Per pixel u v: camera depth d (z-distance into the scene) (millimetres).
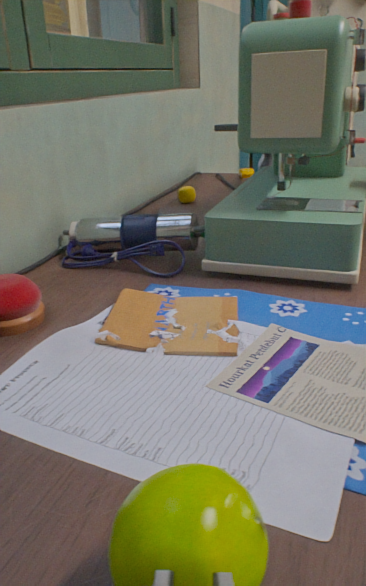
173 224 651
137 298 532
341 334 464
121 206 917
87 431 351
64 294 585
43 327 508
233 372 411
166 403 377
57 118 705
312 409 361
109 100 837
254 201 646
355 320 488
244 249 582
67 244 762
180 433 344
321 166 762
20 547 267
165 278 616
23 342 480
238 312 517
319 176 772
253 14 2326
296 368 412
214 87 1370
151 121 1003
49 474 316
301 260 563
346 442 326
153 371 419
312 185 720
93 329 484
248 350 440
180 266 612
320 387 385
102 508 288
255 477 304
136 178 964
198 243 686
